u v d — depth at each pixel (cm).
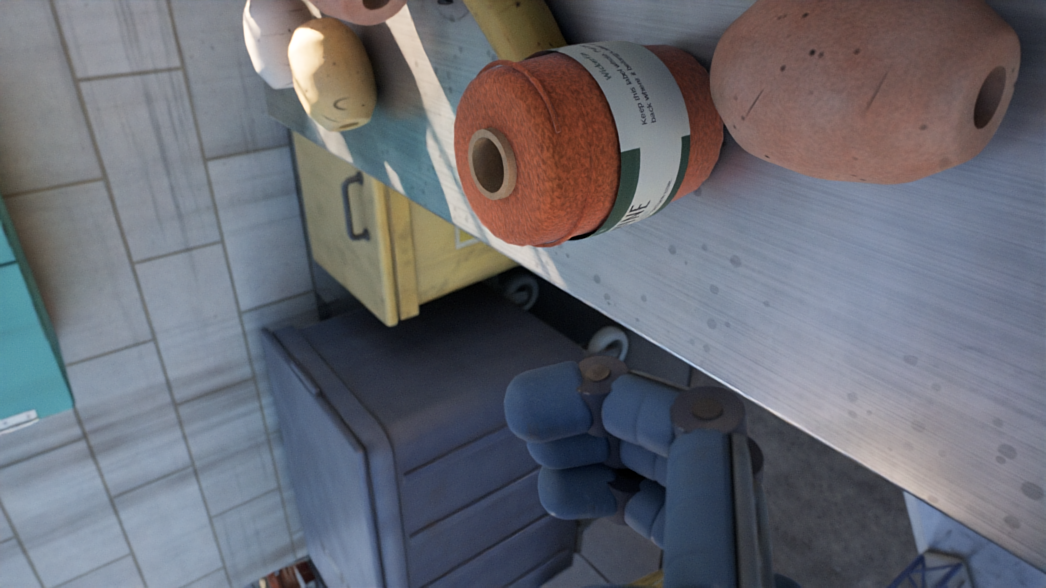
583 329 193.4
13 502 159.3
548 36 35.8
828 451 137.7
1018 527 25.5
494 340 163.2
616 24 34.3
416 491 143.0
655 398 12.4
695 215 33.8
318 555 191.3
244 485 196.2
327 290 178.2
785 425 144.6
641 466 13.8
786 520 152.3
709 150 29.9
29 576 168.6
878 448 29.3
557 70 26.4
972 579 101.3
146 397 168.5
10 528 161.2
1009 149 22.2
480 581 170.2
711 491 10.4
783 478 149.4
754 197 30.7
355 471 131.7
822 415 31.2
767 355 32.7
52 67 131.5
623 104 26.2
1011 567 96.1
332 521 162.6
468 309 176.2
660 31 32.2
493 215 29.1
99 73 136.4
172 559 191.5
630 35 33.8
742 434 11.6
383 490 135.3
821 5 20.3
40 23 127.8
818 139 20.8
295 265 178.5
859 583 141.0
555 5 37.5
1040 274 22.6
